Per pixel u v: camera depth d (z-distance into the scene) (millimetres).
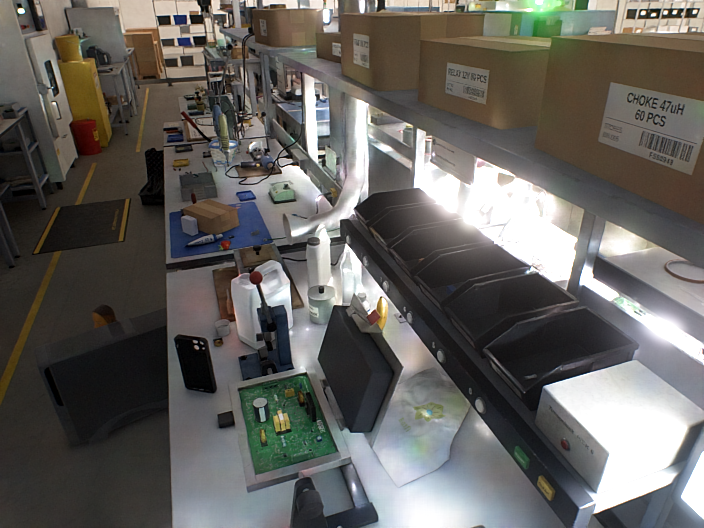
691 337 776
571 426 606
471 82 635
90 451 2200
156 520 1900
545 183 473
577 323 809
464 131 598
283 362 1298
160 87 11788
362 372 870
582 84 443
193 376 1231
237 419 967
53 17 6963
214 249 1946
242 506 954
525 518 922
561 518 599
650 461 591
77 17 7925
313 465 868
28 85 4795
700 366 744
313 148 2868
